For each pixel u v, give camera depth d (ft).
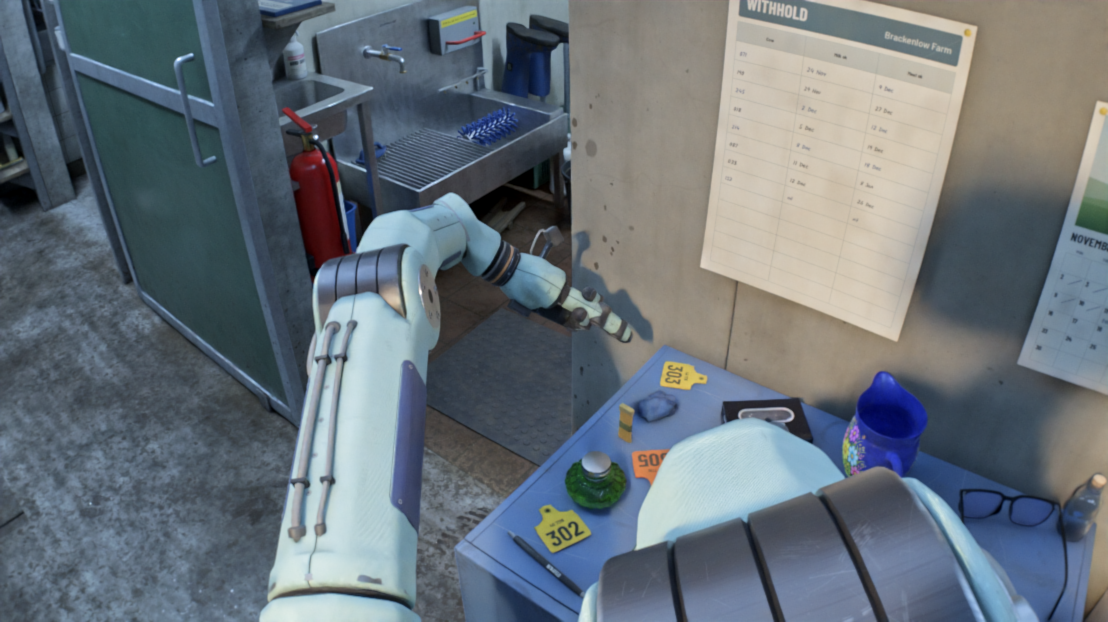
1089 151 2.204
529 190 12.064
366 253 2.176
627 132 3.589
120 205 8.863
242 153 6.103
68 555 6.180
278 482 7.024
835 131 2.864
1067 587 2.406
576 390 4.643
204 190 6.802
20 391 8.236
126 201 8.623
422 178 9.514
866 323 3.091
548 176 12.165
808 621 0.425
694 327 3.801
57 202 12.593
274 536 6.450
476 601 3.022
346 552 1.451
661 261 3.774
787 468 0.722
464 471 7.083
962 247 2.687
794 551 0.478
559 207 11.489
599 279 4.119
